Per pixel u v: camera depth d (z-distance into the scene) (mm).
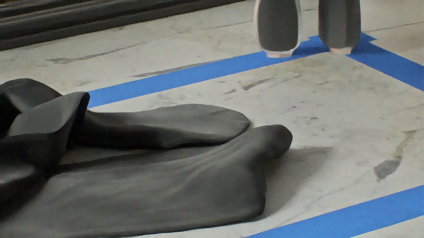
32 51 936
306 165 710
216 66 879
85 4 976
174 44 932
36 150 702
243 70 868
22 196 687
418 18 957
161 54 912
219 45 924
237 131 755
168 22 985
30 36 948
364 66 861
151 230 640
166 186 683
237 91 830
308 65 870
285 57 888
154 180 692
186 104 805
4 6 986
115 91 843
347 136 746
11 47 944
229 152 692
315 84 833
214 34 949
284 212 655
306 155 723
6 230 649
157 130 736
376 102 796
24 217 662
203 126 768
